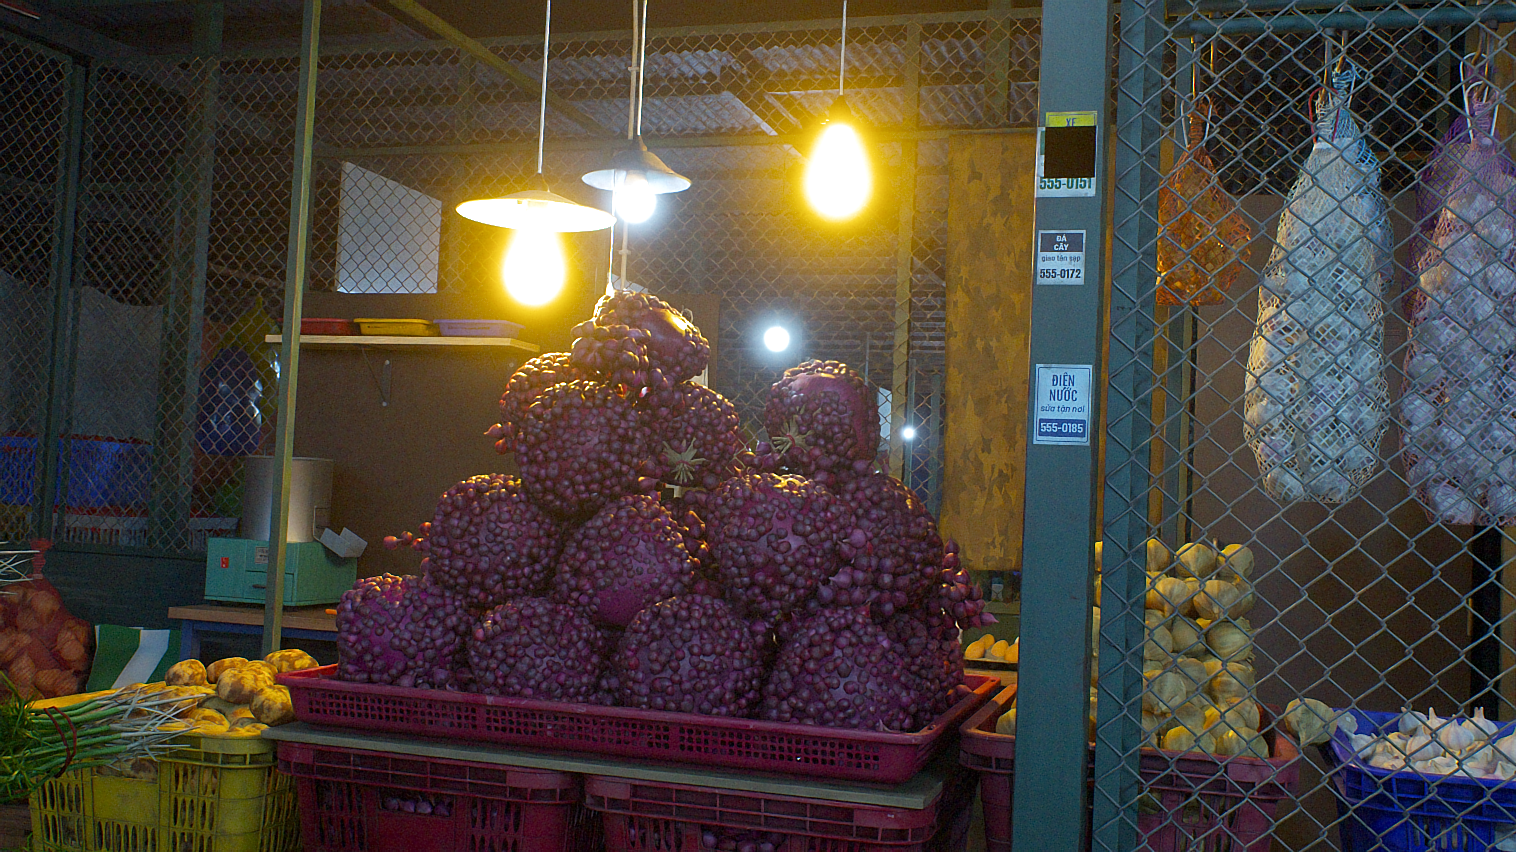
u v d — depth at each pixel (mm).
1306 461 1802
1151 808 1830
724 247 12680
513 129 8688
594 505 2127
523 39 4582
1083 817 1703
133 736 774
